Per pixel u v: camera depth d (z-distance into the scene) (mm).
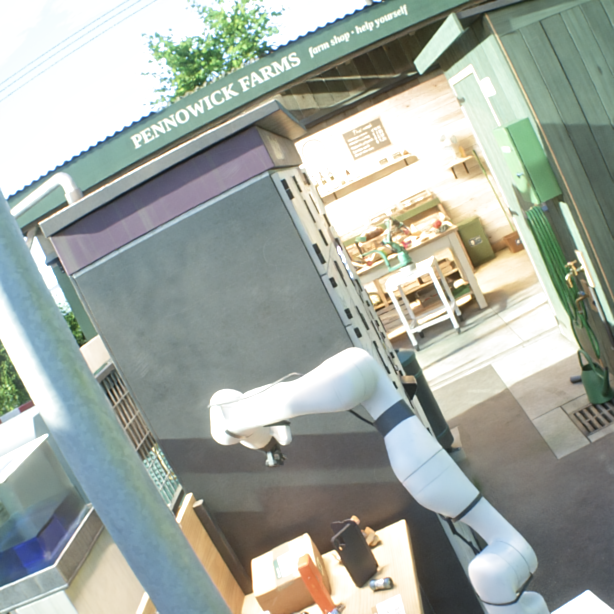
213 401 1625
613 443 4056
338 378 1386
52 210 6093
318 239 2374
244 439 1697
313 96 6958
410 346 7825
